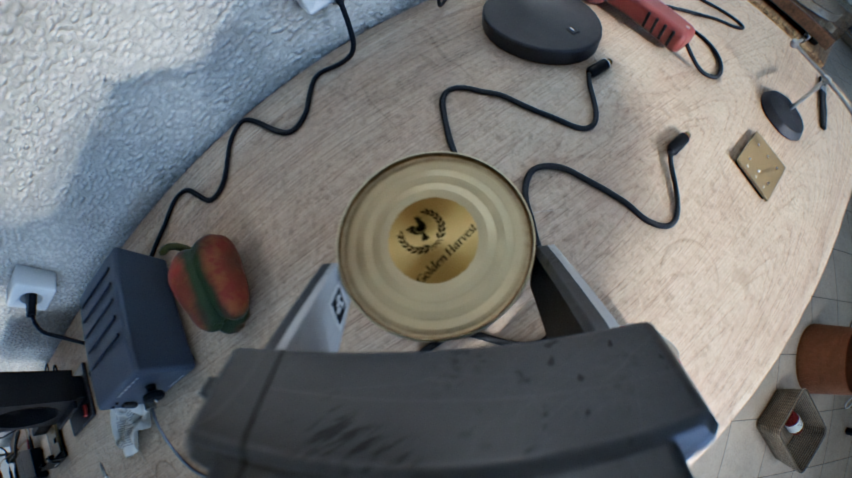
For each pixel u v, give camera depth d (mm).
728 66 236
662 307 198
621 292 208
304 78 327
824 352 544
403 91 291
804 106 199
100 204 267
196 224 300
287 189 285
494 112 267
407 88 292
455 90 279
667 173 223
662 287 201
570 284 82
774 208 188
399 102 288
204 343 260
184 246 227
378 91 297
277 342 72
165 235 309
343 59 308
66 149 185
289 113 314
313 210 273
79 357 302
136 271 234
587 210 230
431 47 304
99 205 266
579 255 222
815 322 684
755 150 199
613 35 273
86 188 236
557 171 242
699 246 201
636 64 257
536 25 259
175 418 244
